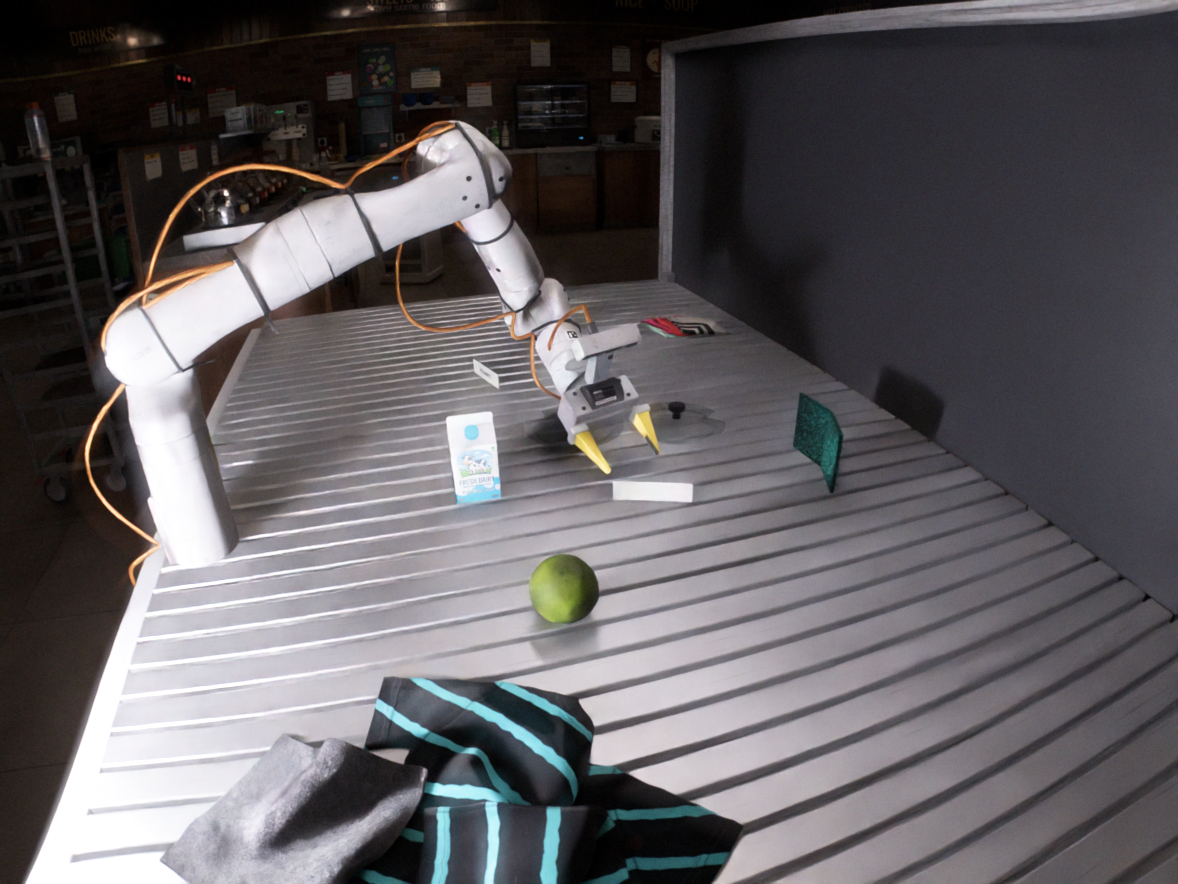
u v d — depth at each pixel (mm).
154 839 438
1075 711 543
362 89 6373
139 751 515
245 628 684
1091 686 568
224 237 2074
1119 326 686
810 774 521
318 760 491
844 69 1088
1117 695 561
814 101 1195
